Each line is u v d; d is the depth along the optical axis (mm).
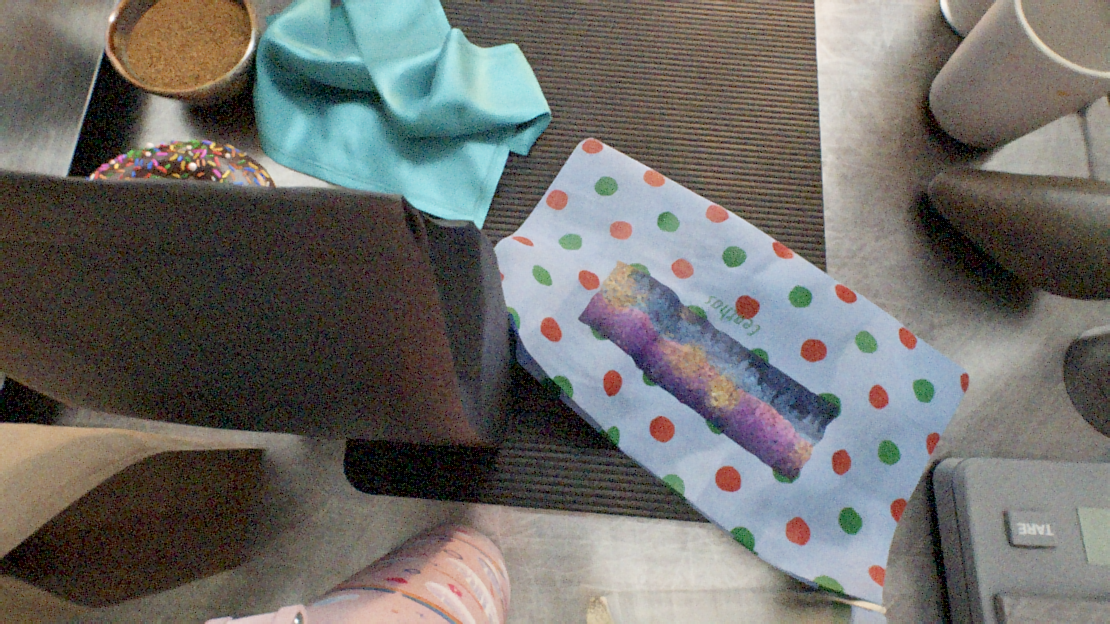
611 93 371
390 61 340
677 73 376
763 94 373
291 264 104
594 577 297
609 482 306
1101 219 286
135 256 105
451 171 352
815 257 344
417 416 155
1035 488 288
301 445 311
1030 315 341
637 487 306
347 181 352
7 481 190
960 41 393
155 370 139
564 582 296
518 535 302
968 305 342
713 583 298
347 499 304
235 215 84
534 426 313
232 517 290
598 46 380
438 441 198
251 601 290
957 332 337
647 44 382
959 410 325
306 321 118
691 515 303
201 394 149
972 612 279
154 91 324
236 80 334
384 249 90
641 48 381
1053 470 290
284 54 337
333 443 312
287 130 357
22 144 299
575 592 295
